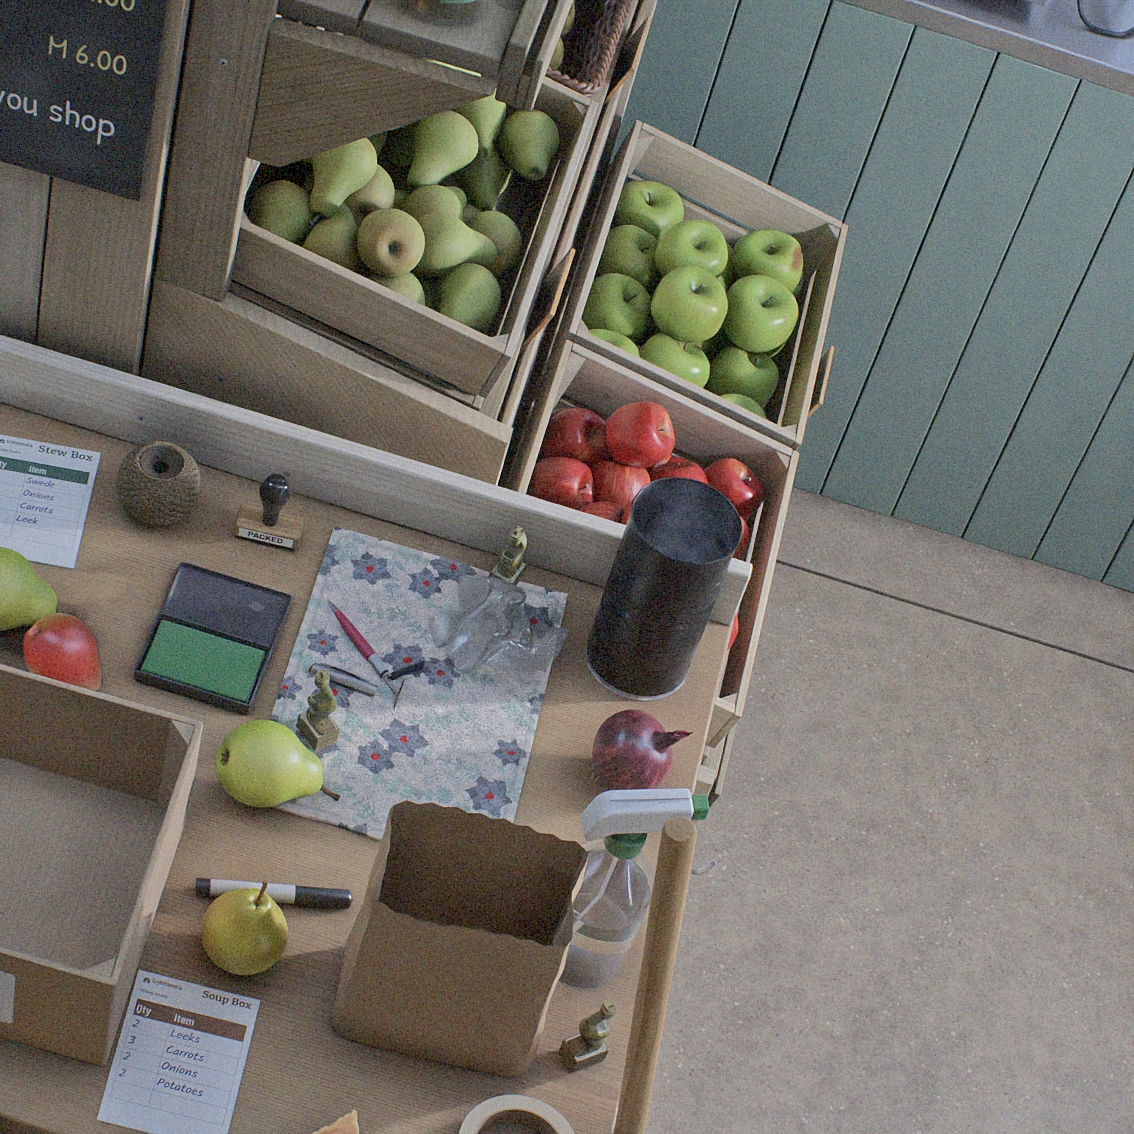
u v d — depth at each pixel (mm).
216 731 2401
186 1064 2176
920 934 3493
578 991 2305
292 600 2516
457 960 2108
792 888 3499
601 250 3171
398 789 2397
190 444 2581
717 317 3181
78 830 2294
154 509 2502
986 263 3591
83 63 2303
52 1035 2136
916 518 3963
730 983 3383
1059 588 3951
